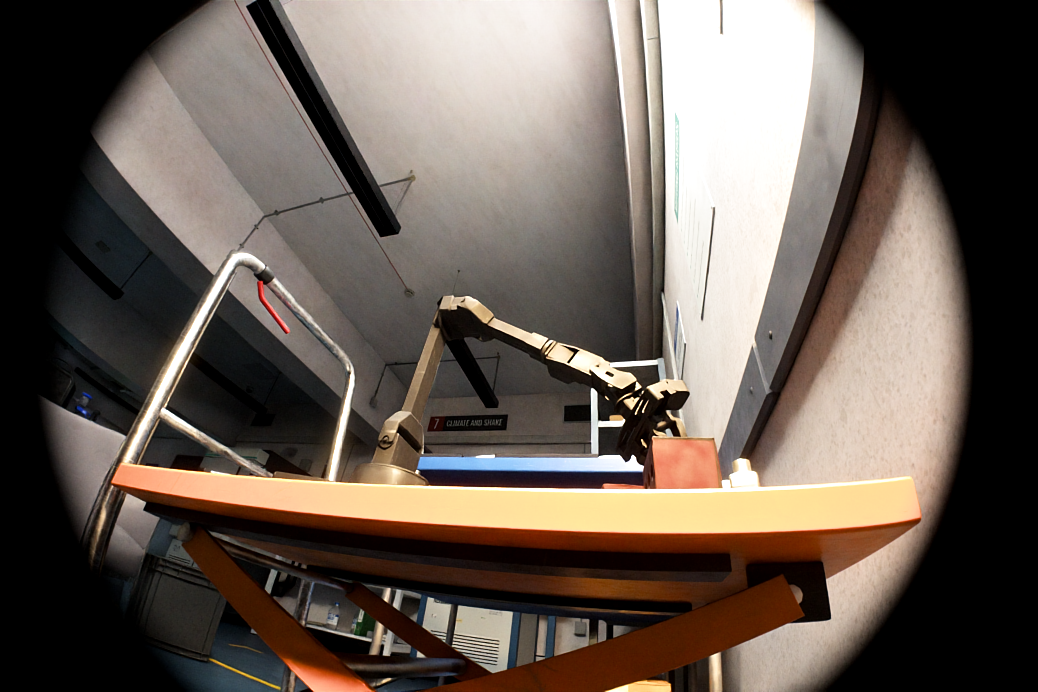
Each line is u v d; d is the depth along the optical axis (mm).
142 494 443
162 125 2493
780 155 528
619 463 1138
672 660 273
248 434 6288
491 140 2706
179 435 6701
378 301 4177
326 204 3277
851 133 310
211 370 4509
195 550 435
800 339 509
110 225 3678
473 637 3053
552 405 5088
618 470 1127
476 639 3036
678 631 283
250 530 410
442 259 3615
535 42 2193
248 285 3235
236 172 3094
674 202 1589
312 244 3649
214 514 438
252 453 4498
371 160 2919
